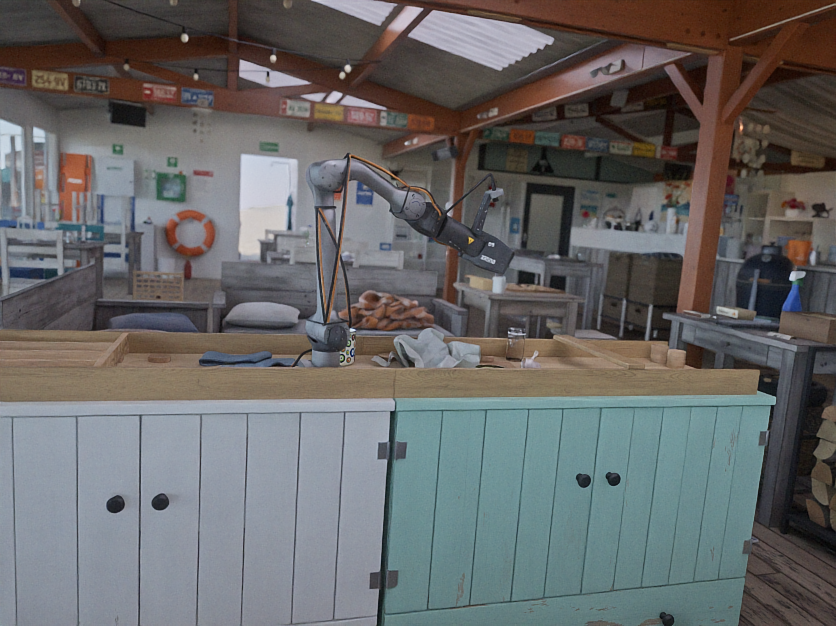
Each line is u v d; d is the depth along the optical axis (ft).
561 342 6.507
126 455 4.260
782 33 9.755
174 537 4.430
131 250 26.331
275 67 21.531
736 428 5.613
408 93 23.251
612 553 5.457
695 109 11.562
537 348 6.444
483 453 4.984
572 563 5.366
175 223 33.379
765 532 8.676
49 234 16.300
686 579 5.722
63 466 4.166
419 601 5.029
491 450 4.997
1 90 23.734
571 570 5.374
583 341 6.222
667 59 12.277
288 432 4.539
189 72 26.577
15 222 20.804
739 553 5.843
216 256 34.519
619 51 13.832
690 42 10.552
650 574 5.601
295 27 19.048
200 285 31.332
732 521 5.762
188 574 4.496
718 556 5.783
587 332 15.106
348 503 4.740
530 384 5.060
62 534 4.229
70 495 4.205
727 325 9.418
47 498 4.170
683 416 5.435
